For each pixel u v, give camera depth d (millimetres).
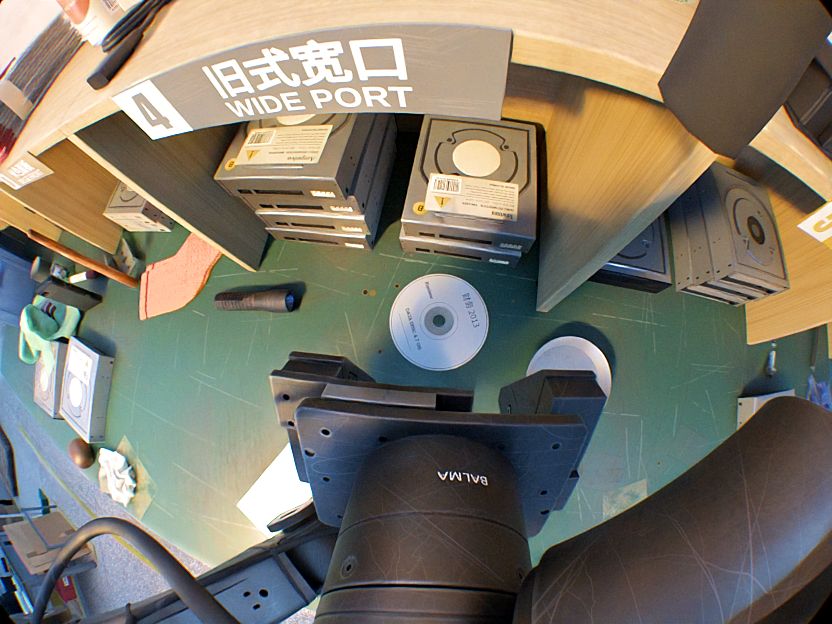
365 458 111
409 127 475
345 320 421
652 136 137
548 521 334
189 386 419
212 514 368
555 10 83
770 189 286
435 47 91
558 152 347
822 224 80
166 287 456
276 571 182
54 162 298
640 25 80
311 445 113
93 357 406
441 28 82
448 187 360
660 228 369
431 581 56
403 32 86
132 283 458
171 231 492
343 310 424
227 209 358
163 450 397
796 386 309
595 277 386
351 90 116
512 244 364
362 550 69
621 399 362
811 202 196
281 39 90
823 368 298
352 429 108
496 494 86
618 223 187
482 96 110
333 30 87
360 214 359
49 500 1130
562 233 318
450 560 62
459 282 417
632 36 78
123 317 462
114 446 404
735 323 361
